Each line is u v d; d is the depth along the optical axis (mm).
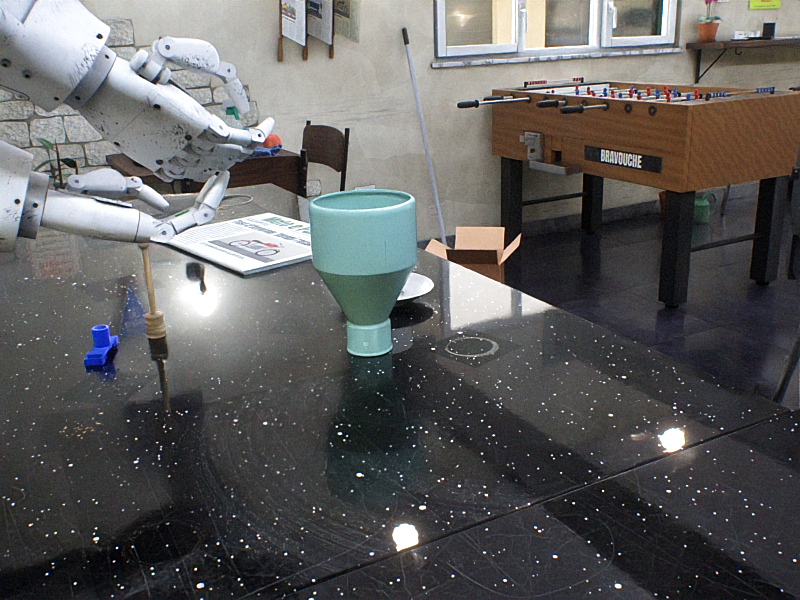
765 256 3782
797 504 528
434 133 4397
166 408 699
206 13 3667
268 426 660
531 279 4070
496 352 791
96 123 629
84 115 625
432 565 482
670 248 3500
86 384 754
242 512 543
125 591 469
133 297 1002
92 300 996
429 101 4330
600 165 3746
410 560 487
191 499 560
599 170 3759
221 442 637
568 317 877
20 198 610
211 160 689
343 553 496
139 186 731
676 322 3422
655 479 562
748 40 5116
